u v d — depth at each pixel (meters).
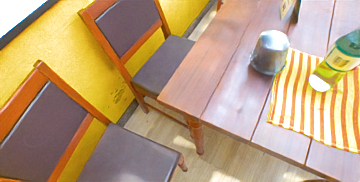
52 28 0.644
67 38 0.721
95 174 0.734
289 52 0.509
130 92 1.281
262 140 0.399
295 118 0.407
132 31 0.880
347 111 0.386
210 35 0.606
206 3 1.790
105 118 0.839
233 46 0.562
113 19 0.769
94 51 0.879
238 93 0.474
